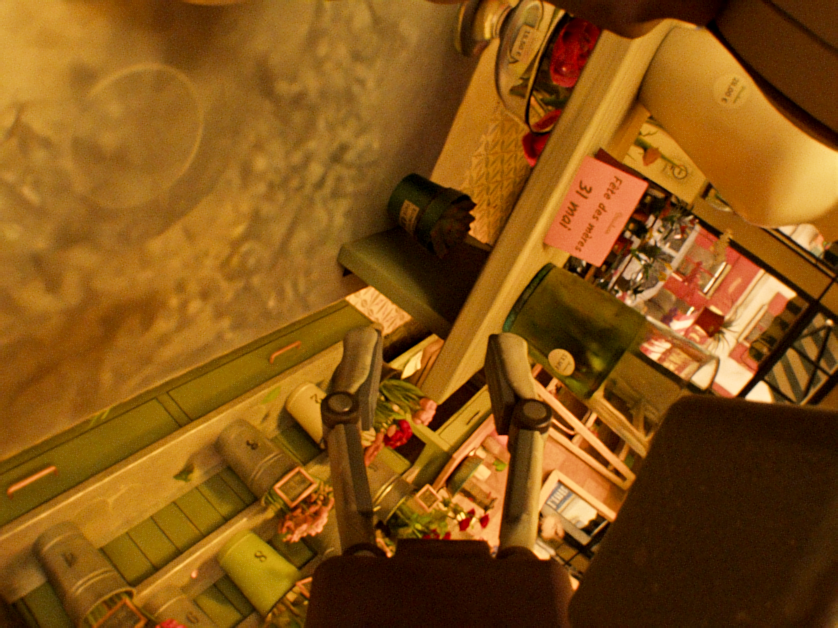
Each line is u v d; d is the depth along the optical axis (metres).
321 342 2.012
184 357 0.384
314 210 0.415
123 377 0.335
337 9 0.296
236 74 0.268
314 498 1.613
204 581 1.599
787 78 0.079
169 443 1.386
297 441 1.928
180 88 0.244
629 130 0.434
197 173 0.290
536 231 0.363
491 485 2.870
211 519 1.535
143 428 1.398
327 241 0.460
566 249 0.400
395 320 2.996
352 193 0.446
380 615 0.087
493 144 2.602
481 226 3.242
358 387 0.155
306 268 0.458
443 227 0.482
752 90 0.295
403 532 1.906
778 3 0.074
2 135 0.178
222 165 0.303
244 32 0.254
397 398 2.132
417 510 2.212
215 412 1.541
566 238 0.394
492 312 0.404
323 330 2.073
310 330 2.043
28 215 0.211
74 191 0.226
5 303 0.223
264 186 0.348
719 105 0.313
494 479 2.914
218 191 0.314
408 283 0.470
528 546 0.116
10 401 0.256
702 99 0.322
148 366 0.353
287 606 1.591
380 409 2.007
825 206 0.303
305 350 1.941
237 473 1.579
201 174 0.293
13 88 0.170
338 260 0.491
